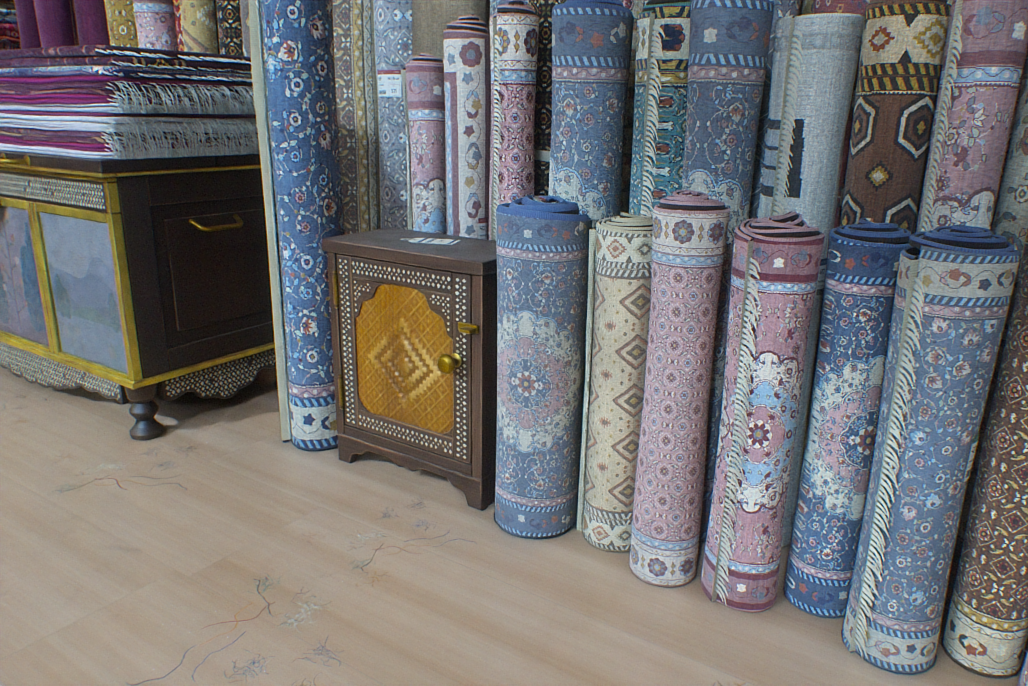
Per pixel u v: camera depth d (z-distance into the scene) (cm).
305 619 98.0
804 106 98.1
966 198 86.4
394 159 173.1
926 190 89.3
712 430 111.8
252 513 123.2
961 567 91.1
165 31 213.5
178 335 151.2
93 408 164.4
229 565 109.2
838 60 95.7
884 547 88.4
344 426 139.1
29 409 163.3
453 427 124.4
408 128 139.8
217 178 151.6
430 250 121.0
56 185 143.5
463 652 92.5
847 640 94.1
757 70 98.4
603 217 115.9
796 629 97.7
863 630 91.4
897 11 88.5
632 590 105.1
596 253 105.6
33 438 149.3
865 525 90.5
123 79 132.6
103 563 109.1
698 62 99.3
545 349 108.2
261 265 164.1
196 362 154.8
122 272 138.9
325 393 143.0
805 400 110.2
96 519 120.6
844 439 93.4
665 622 98.6
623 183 129.2
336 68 178.9
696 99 100.7
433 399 125.7
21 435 150.5
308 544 114.7
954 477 83.3
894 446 84.6
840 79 96.6
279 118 128.6
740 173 101.8
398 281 123.4
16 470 136.2
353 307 130.8
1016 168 88.0
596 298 106.9
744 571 99.5
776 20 109.9
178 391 153.2
